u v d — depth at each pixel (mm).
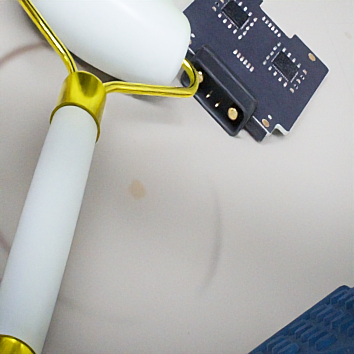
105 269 228
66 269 223
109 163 246
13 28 255
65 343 213
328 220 274
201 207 253
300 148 285
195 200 254
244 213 260
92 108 229
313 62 306
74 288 221
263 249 256
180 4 293
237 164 268
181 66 261
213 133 270
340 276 264
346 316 131
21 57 251
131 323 224
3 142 234
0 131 235
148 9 249
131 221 240
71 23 247
